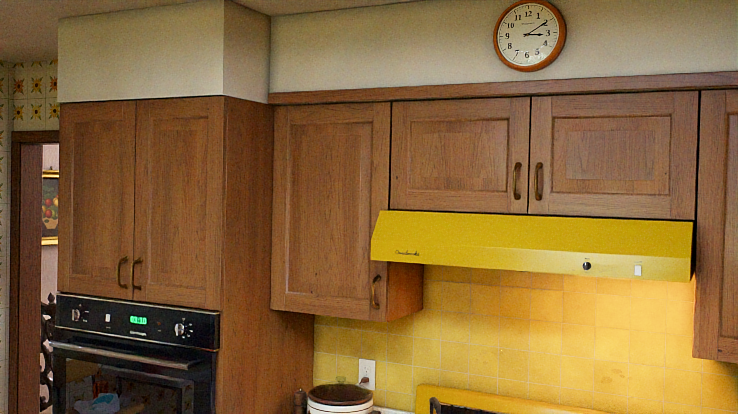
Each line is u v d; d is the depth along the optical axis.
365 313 2.393
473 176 2.220
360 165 2.397
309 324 2.815
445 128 2.264
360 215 2.400
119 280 2.464
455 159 2.246
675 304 2.252
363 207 2.397
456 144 2.245
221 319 2.336
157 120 2.438
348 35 2.380
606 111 2.040
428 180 2.291
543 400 2.442
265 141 2.511
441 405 2.541
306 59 2.454
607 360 2.346
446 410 2.531
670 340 2.260
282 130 2.534
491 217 2.112
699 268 1.935
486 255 2.063
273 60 2.515
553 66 2.078
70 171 2.619
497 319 2.512
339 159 2.433
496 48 2.113
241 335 2.420
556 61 2.074
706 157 1.925
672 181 1.964
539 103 2.125
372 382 2.728
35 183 3.706
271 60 2.519
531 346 2.459
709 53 1.894
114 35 2.500
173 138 2.398
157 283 2.441
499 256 2.046
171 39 2.384
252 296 2.470
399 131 2.331
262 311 2.526
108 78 2.514
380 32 2.327
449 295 2.591
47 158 4.366
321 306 2.469
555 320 2.421
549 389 2.432
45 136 3.526
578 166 2.077
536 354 2.451
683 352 2.243
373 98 2.327
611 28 2.005
